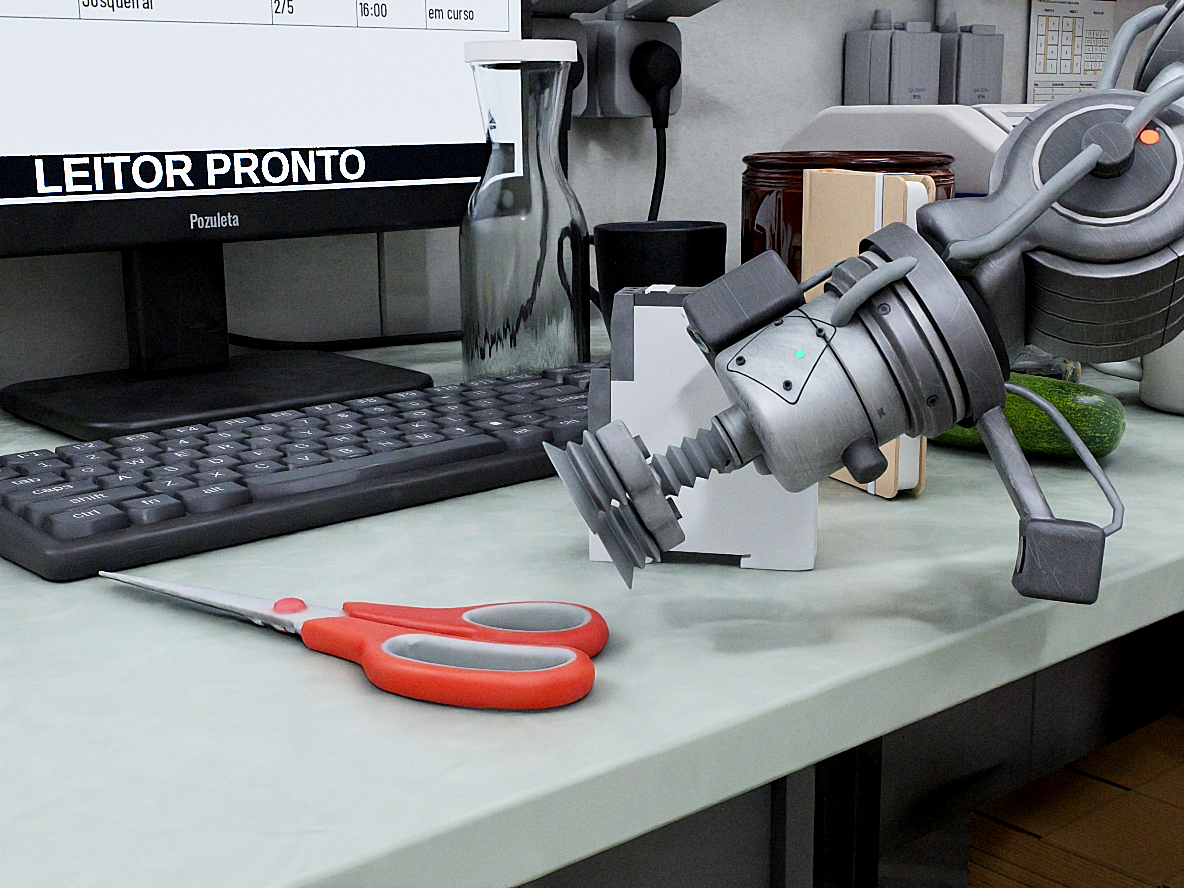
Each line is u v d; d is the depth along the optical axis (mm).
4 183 814
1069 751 1913
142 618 535
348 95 940
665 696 459
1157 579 591
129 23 845
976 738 1773
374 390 894
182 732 436
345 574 583
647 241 986
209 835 374
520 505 681
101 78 839
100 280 1014
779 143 1410
